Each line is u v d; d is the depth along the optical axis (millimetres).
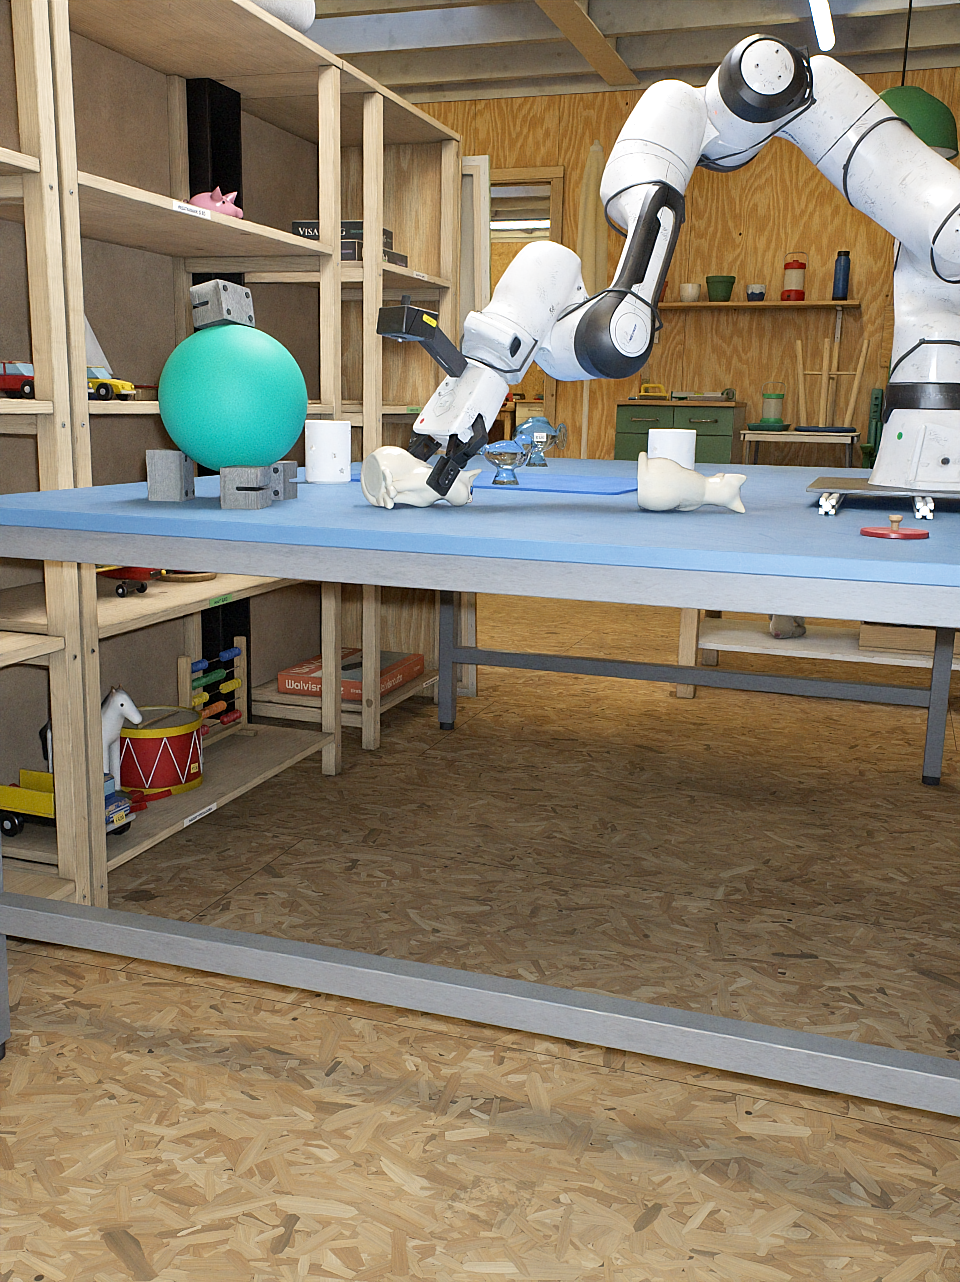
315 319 3263
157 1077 1509
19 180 1672
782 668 3949
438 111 6725
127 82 2425
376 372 2743
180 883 2102
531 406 12024
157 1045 1582
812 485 1667
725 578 1127
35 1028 1620
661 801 2593
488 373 1483
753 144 1617
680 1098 1488
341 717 2937
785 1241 1243
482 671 3802
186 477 1502
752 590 1121
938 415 1637
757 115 1543
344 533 1232
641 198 1521
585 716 3283
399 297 3199
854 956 1885
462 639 3431
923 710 3440
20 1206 1272
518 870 2193
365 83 2561
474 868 2197
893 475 1668
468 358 1509
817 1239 1248
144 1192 1295
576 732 3121
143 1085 1492
